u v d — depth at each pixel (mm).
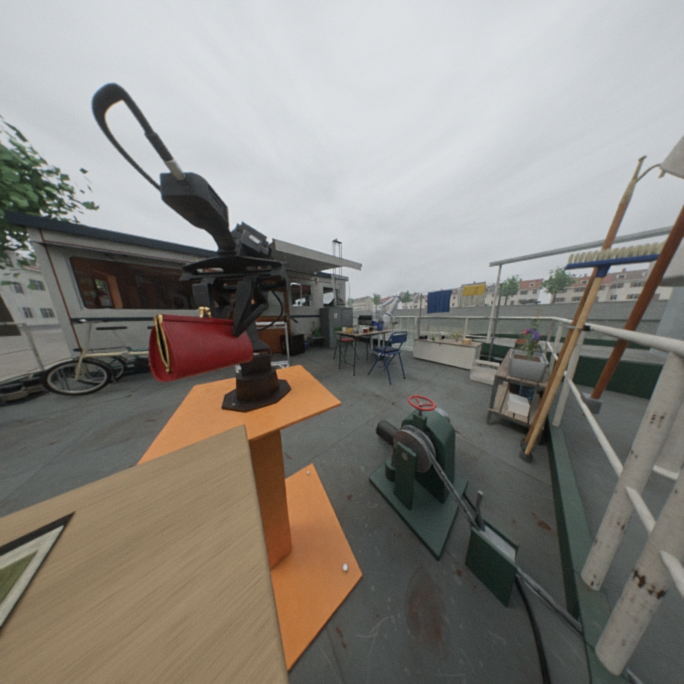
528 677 425
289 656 448
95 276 2912
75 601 107
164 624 98
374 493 863
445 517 737
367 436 1266
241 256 216
